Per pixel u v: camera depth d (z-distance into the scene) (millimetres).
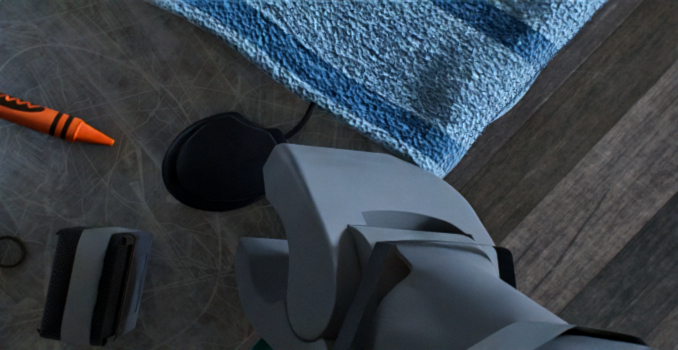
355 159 701
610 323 1723
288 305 652
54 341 823
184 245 824
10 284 824
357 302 612
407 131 821
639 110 1729
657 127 1729
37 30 827
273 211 825
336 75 823
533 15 820
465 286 592
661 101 1730
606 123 1729
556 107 1729
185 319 823
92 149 826
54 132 814
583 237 1725
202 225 825
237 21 823
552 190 1726
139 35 828
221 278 824
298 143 826
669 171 1728
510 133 1728
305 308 638
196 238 825
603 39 1731
